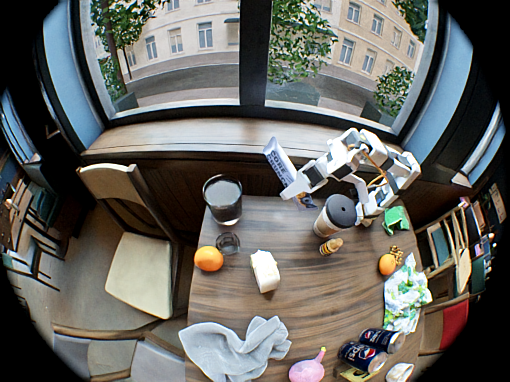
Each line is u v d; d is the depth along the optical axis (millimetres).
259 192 524
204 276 283
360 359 76
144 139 387
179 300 736
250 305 246
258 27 238
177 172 461
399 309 143
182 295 764
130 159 414
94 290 575
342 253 313
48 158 453
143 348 233
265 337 159
